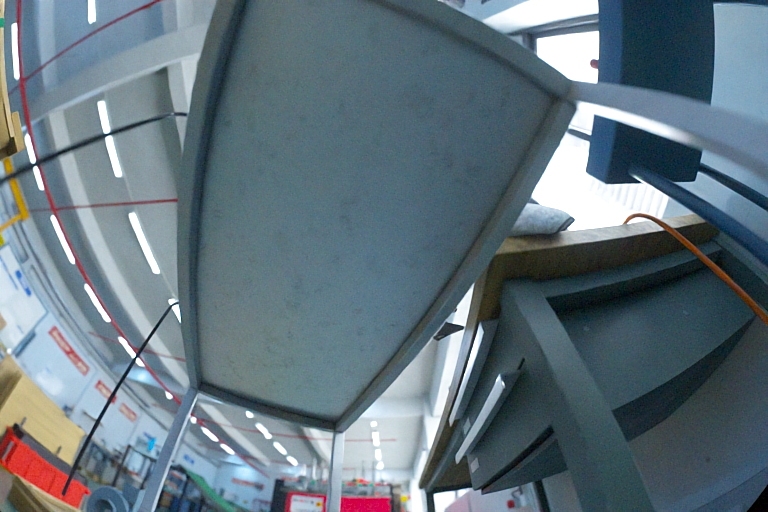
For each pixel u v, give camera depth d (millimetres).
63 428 852
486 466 384
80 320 4854
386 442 7023
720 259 355
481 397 471
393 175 336
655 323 306
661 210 1080
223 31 241
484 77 286
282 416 582
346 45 274
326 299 419
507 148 320
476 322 451
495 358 424
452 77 288
